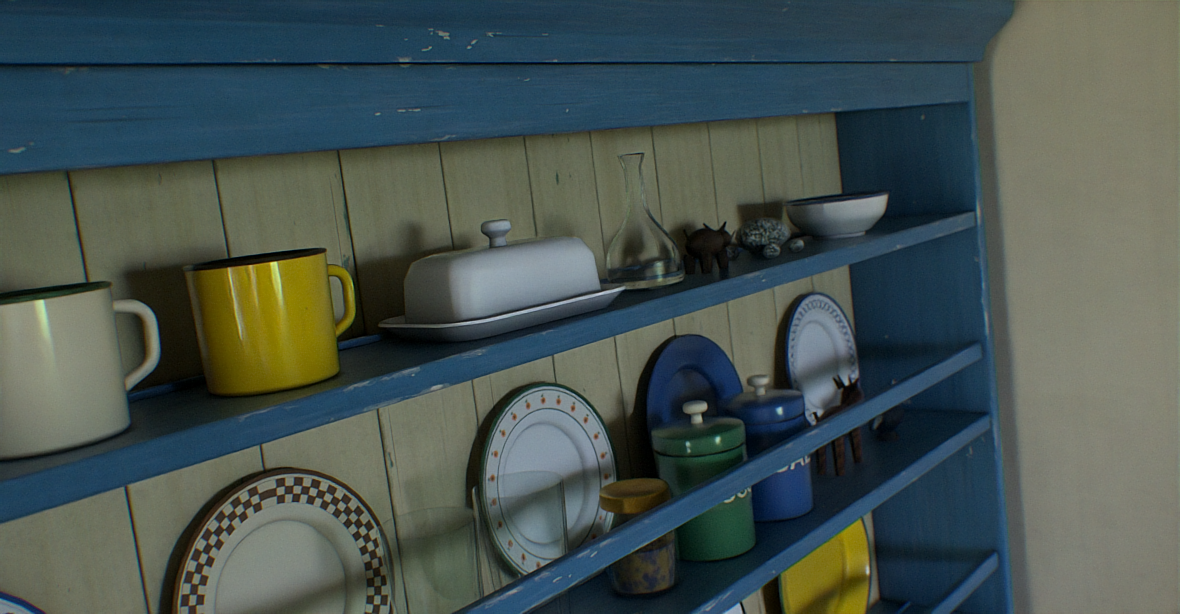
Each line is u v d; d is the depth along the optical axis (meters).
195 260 0.790
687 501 0.941
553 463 1.065
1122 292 1.441
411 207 0.945
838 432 1.151
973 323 1.465
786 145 1.431
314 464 0.866
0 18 0.501
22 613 0.680
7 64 0.514
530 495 1.036
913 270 1.504
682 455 1.044
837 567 1.501
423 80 0.707
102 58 0.542
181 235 0.782
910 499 1.568
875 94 1.207
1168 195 1.387
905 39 1.237
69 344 0.563
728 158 1.326
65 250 0.719
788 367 1.383
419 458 0.949
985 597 1.524
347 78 0.661
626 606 0.971
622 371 1.165
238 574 0.804
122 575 0.746
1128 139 1.404
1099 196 1.438
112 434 0.585
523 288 0.823
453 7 0.697
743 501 1.057
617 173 1.162
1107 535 1.509
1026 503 1.572
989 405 1.471
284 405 0.631
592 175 1.130
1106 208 1.435
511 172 1.039
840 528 1.144
